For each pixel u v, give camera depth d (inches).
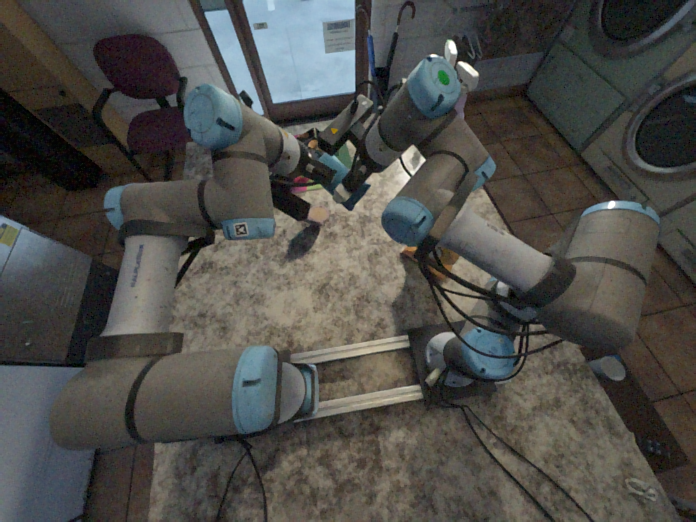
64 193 82.24
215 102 9.37
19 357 43.24
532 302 9.98
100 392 7.73
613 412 22.99
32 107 63.77
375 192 34.89
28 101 62.51
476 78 29.51
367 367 24.94
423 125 11.57
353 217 33.05
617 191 76.96
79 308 55.29
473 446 21.99
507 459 21.56
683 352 58.32
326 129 14.74
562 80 86.05
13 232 46.02
